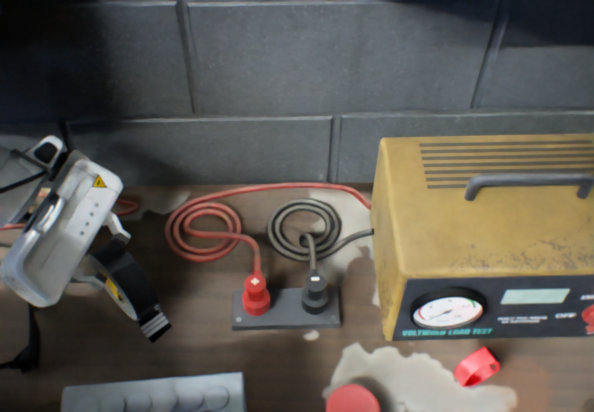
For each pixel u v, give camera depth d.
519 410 0.876
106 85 0.941
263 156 1.064
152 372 0.909
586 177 0.816
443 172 0.873
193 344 0.934
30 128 1.003
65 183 0.878
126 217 1.068
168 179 1.104
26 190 0.815
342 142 1.044
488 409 0.877
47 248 0.846
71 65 0.912
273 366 0.914
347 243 1.023
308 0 0.842
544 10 0.858
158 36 0.877
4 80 0.930
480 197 0.848
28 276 0.815
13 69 0.915
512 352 0.925
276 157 1.066
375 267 0.984
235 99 0.966
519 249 0.800
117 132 1.014
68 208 0.876
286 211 1.062
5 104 0.965
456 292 0.794
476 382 0.897
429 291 0.810
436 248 0.801
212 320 0.957
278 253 1.026
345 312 0.964
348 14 0.856
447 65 0.926
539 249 0.800
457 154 0.892
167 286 0.991
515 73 0.941
